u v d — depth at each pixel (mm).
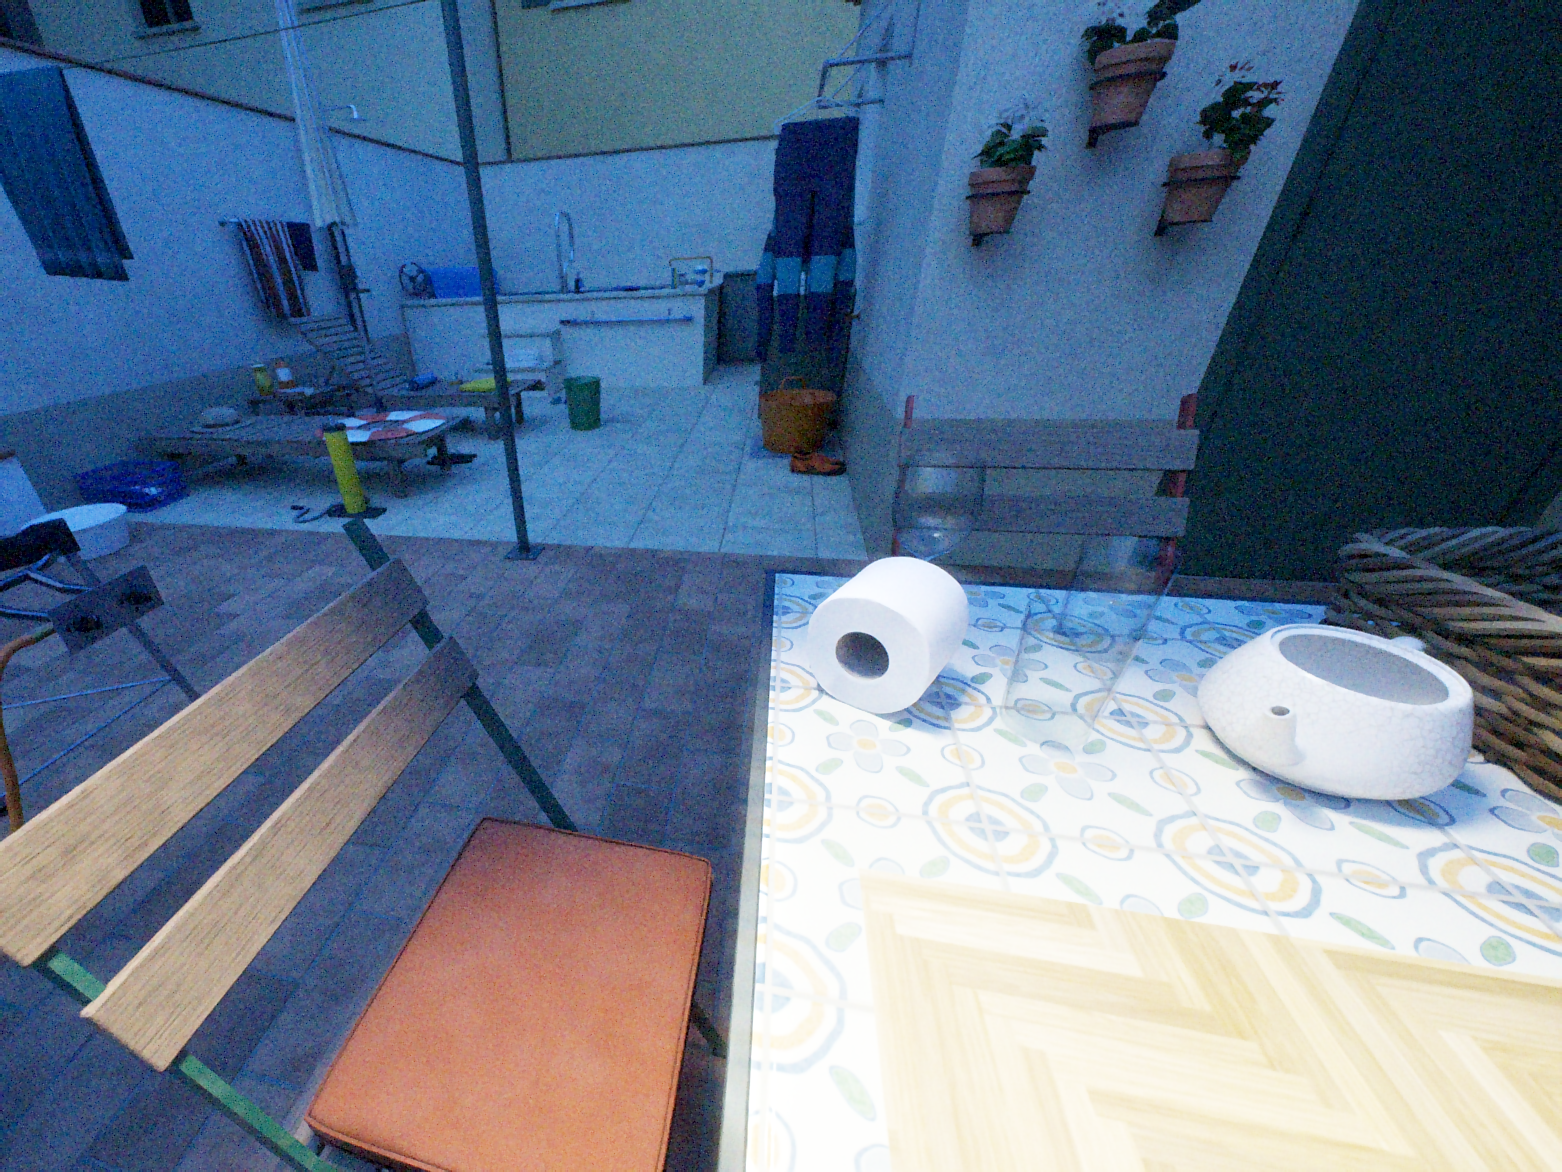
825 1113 276
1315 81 1553
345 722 1718
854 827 412
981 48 1659
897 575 498
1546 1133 258
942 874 378
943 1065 289
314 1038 1009
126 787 384
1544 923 335
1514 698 417
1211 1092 276
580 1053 528
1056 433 947
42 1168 876
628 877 672
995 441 965
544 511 3111
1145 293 1840
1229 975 318
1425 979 312
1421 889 355
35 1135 911
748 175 6613
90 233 2330
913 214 2152
